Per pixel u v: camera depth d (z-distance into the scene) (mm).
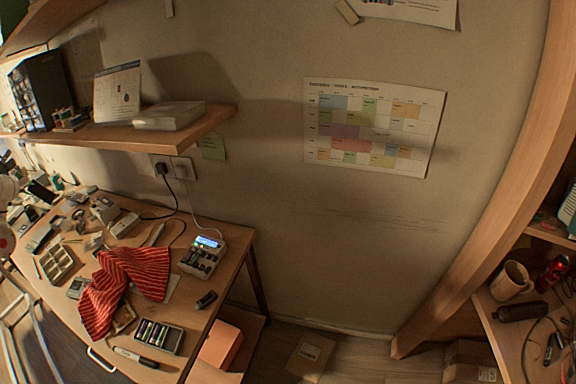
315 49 425
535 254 513
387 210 605
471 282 522
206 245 656
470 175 478
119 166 822
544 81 277
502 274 473
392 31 365
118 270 548
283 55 448
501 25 281
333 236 714
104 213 737
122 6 433
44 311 1025
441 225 583
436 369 886
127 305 502
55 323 982
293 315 1145
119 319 465
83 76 601
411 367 924
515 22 264
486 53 324
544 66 269
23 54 506
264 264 909
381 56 399
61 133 519
